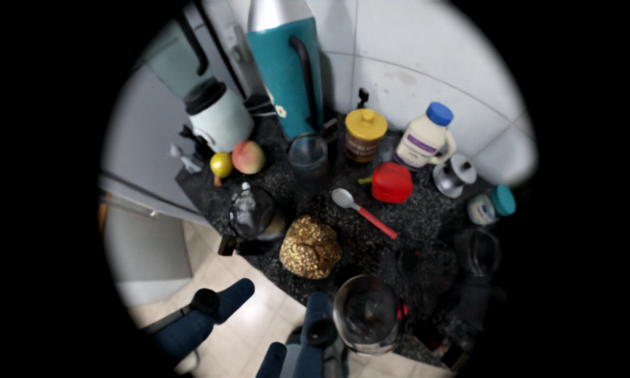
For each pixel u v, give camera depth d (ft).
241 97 1.733
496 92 0.448
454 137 0.874
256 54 0.545
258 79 1.463
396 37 0.586
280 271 0.789
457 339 0.481
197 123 0.869
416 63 0.650
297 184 1.019
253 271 3.256
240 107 1.049
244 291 0.249
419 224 0.817
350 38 0.723
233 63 1.358
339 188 0.975
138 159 0.875
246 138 1.203
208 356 2.262
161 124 0.979
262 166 1.020
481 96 0.532
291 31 0.448
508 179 0.732
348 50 0.804
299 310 2.817
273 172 1.084
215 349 2.372
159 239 2.800
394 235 0.789
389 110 1.058
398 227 0.827
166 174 1.219
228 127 1.005
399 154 0.938
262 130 1.310
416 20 0.449
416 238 0.785
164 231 3.109
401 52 0.646
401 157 0.938
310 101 0.661
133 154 0.814
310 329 0.165
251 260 0.827
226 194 1.048
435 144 0.681
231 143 1.117
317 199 0.957
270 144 1.214
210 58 1.093
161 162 1.121
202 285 3.129
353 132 0.815
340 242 0.830
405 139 0.819
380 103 1.051
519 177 0.638
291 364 1.736
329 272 0.721
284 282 0.762
